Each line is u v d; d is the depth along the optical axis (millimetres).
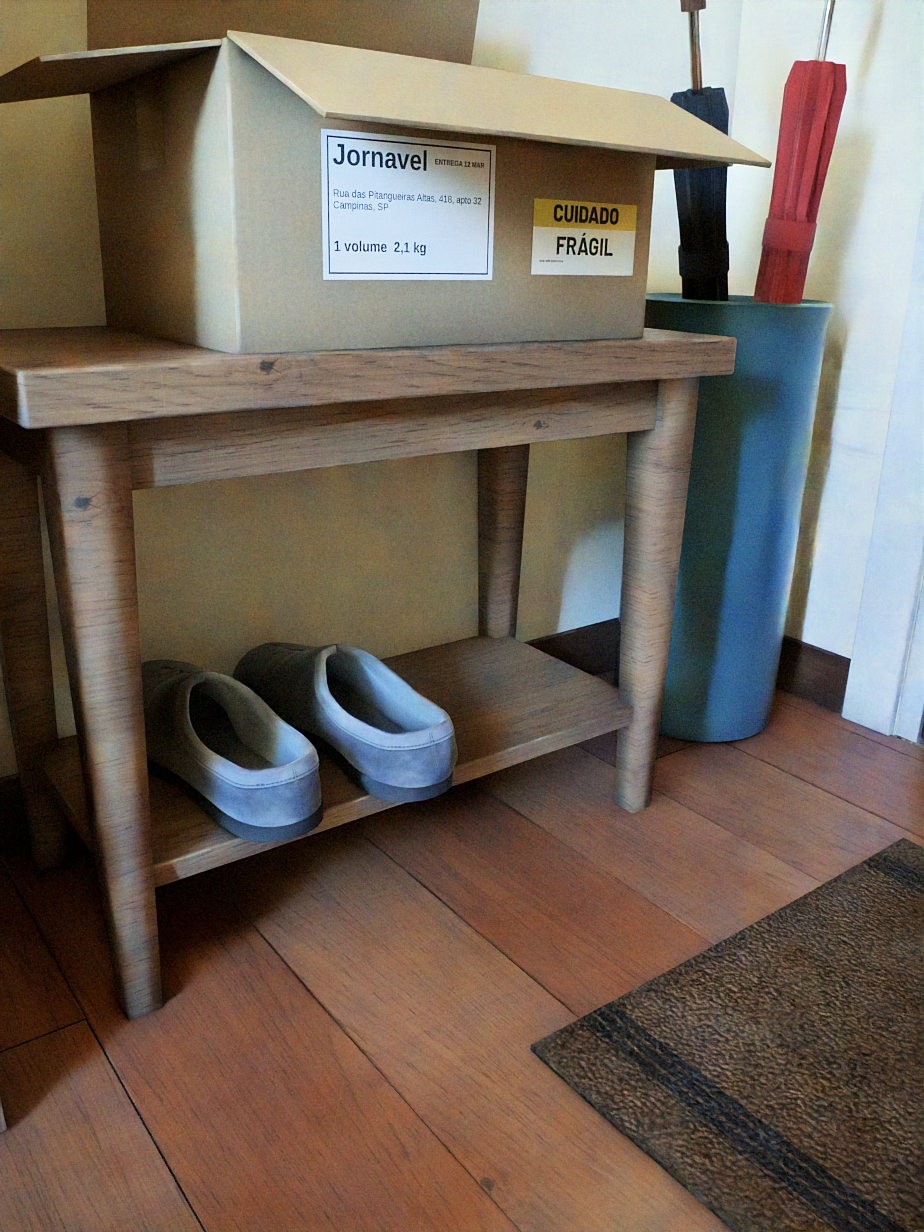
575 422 779
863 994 720
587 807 973
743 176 1153
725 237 934
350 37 810
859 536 1123
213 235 591
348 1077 646
